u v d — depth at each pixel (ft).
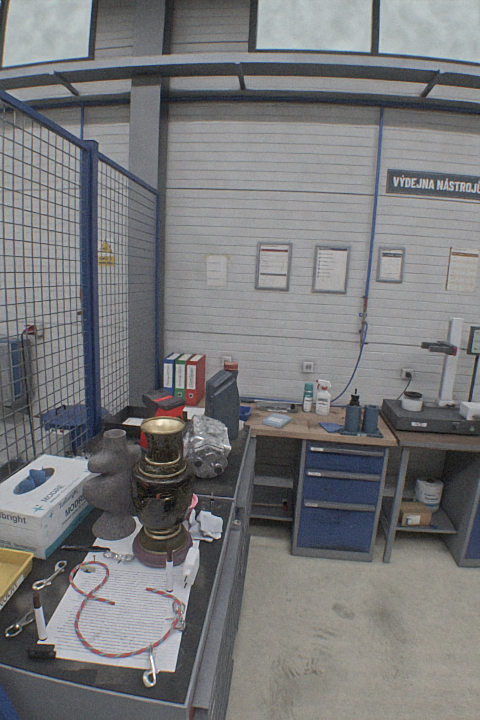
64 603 2.875
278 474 10.318
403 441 7.641
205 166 8.970
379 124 8.245
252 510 9.068
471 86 7.511
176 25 8.365
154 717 2.221
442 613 6.946
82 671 2.334
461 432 7.979
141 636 2.649
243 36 8.280
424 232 8.745
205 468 4.841
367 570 8.151
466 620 6.749
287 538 9.159
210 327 9.722
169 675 2.368
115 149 9.097
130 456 3.716
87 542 3.619
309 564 8.306
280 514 8.961
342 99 8.231
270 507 9.222
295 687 5.523
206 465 4.825
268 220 9.067
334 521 8.295
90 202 5.471
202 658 2.703
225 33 8.310
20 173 9.449
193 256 9.418
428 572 8.077
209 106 8.684
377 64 7.215
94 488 3.553
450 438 7.835
